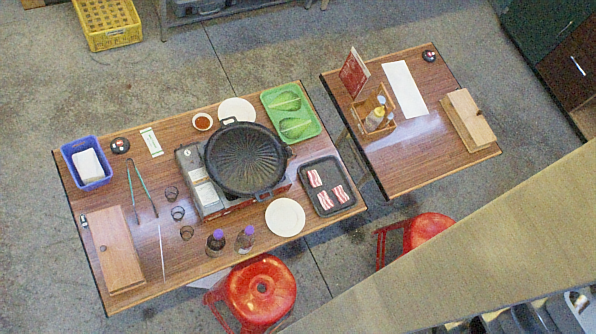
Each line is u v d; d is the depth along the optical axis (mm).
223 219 1861
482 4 3766
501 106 3386
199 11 2922
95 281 1675
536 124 3388
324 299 2572
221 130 1871
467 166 2206
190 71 2959
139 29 2853
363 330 527
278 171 1855
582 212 235
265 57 3121
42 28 2860
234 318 2436
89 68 2821
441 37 3529
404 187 2090
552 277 265
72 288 2331
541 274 271
